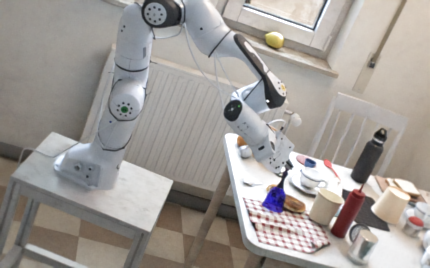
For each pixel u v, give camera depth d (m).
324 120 3.656
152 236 3.569
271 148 2.294
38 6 3.405
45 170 2.500
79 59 3.535
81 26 3.464
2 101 3.597
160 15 2.206
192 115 3.611
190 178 3.767
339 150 3.714
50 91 3.595
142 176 2.705
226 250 3.699
